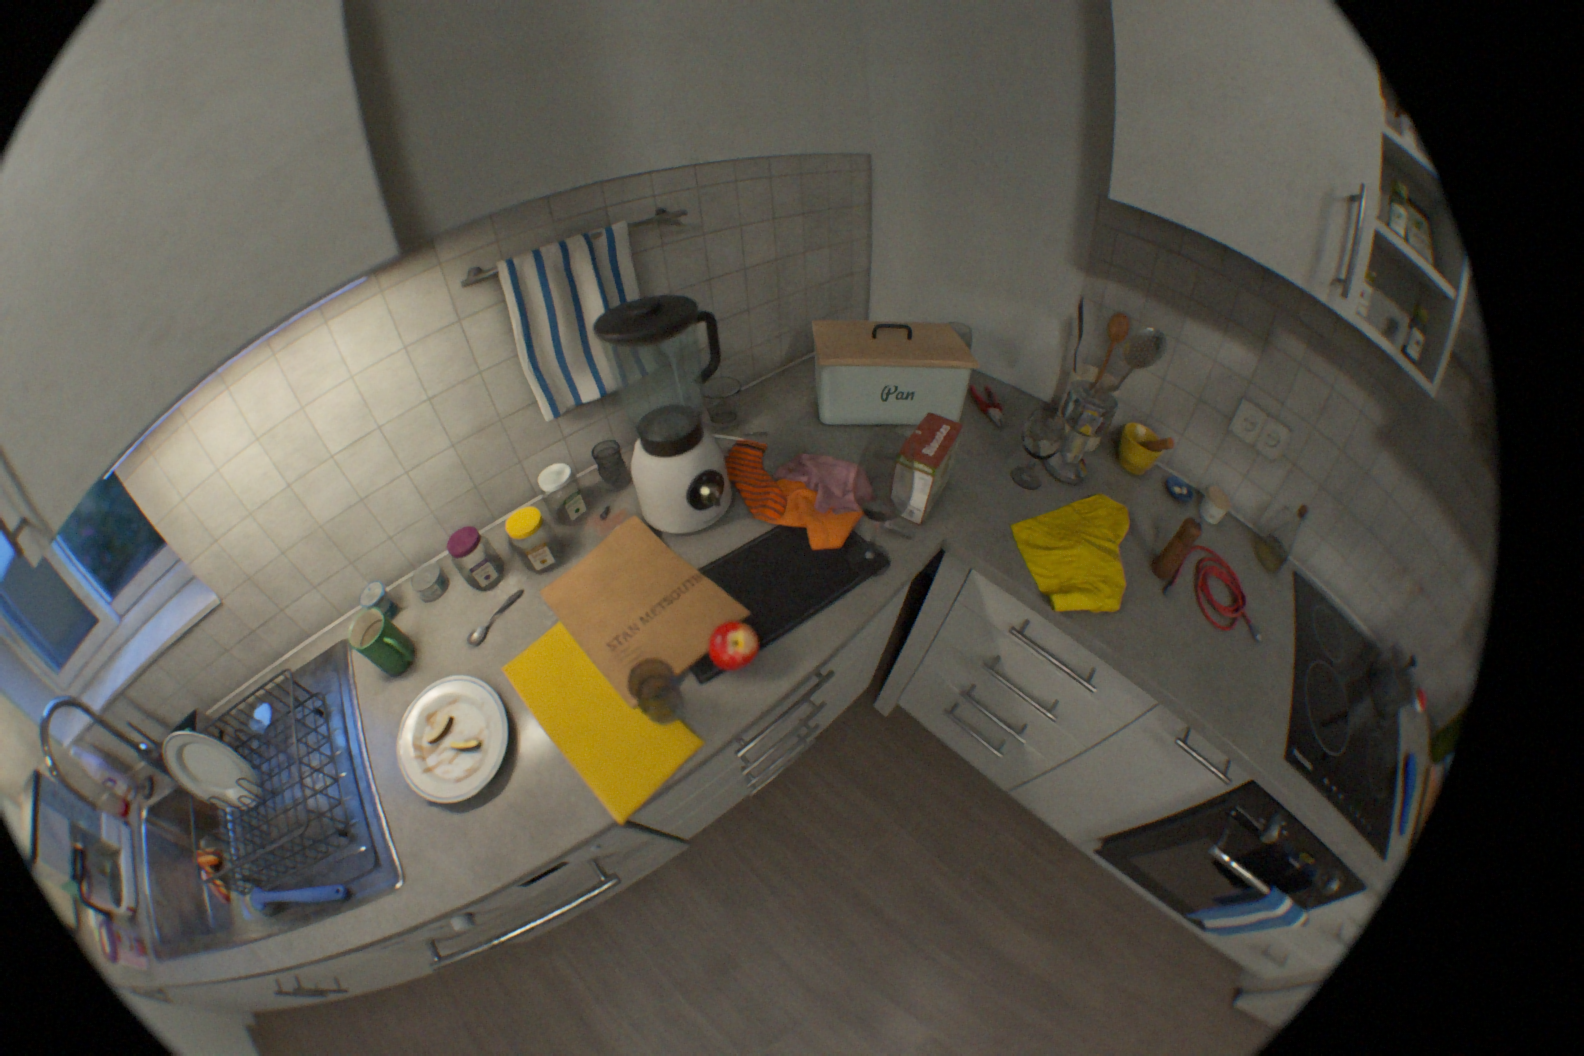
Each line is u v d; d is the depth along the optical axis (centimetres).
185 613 42.6
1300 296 26.9
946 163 82.1
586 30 45.9
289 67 12.7
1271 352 37.9
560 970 72.4
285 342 43.6
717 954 77.6
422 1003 52.7
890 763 115.3
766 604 64.0
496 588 71.7
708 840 105.1
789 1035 55.0
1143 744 47.5
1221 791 30.9
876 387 87.1
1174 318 56.1
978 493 75.1
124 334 12.3
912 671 103.0
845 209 100.8
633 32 50.0
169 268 13.9
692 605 64.8
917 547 68.3
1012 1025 39.2
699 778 65.9
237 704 41.1
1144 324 63.0
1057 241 71.7
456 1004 56.1
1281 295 31.1
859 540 70.6
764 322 104.0
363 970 35.5
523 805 44.3
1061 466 73.1
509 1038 50.2
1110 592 51.8
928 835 95.6
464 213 53.7
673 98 62.0
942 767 110.5
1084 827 65.3
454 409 68.2
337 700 54.9
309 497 55.8
